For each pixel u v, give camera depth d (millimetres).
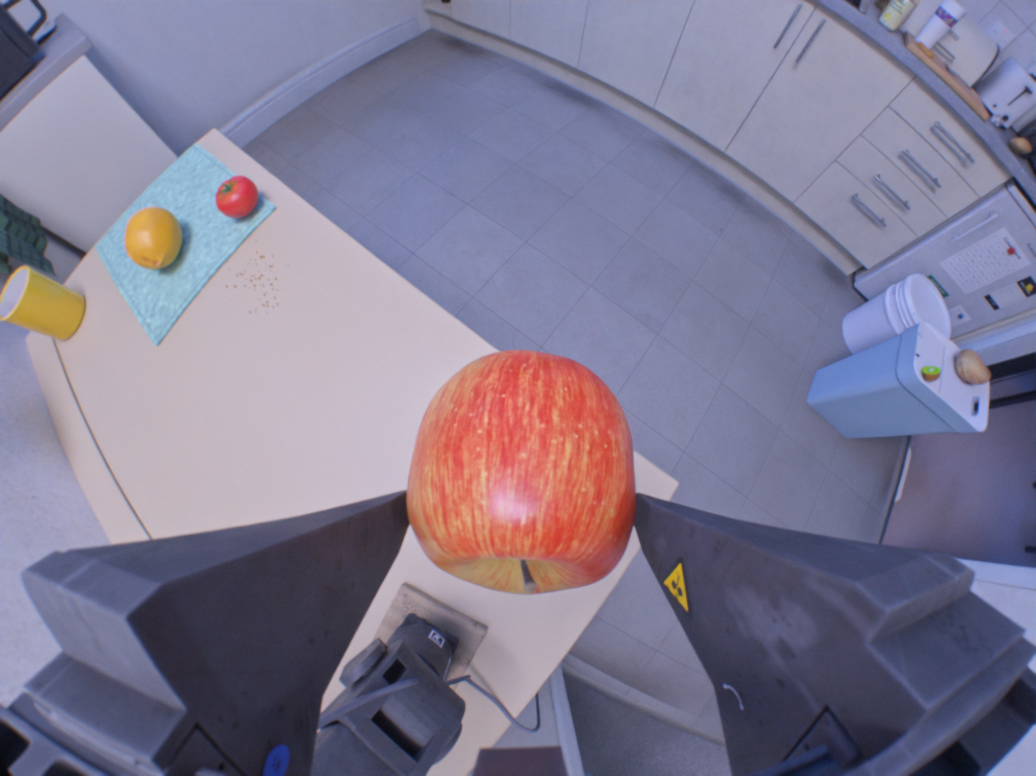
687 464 1108
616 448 90
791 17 748
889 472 1219
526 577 83
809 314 1365
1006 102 591
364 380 323
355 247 360
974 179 746
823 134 1024
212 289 320
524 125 1432
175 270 313
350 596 62
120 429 255
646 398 1150
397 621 257
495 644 274
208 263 323
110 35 464
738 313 1302
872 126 881
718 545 63
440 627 262
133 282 297
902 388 828
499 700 257
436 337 346
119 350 276
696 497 1082
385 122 1344
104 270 295
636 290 1259
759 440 1168
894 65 687
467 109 1423
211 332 307
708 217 1422
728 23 902
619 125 1518
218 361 300
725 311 1294
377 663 168
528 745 429
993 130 607
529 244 1250
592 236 1298
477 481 73
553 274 1228
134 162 513
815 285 1421
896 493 1195
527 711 522
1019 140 566
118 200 523
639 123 1546
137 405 267
